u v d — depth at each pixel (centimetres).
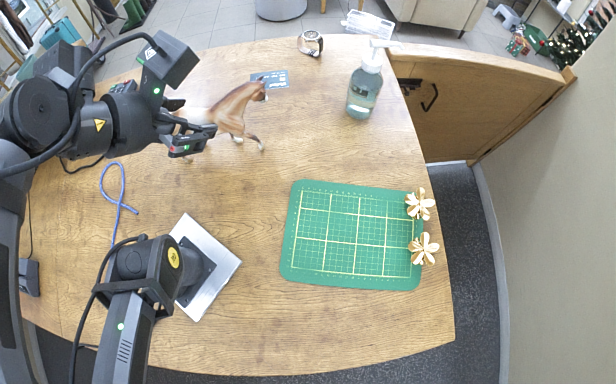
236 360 33.4
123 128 20.5
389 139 47.1
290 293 37.7
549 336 68.2
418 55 54.7
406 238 40.5
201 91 51.0
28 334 80.9
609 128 43.0
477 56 56.5
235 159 45.3
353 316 36.4
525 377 74.4
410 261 39.2
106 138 19.5
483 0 139.0
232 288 37.7
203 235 39.6
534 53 202.8
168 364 32.1
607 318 35.6
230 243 40.2
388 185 43.9
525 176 98.0
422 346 34.2
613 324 30.8
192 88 51.4
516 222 106.2
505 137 106.1
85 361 93.5
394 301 37.1
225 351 33.9
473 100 75.8
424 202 39.8
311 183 43.7
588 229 56.9
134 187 43.2
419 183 44.1
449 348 108.0
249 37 183.3
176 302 35.5
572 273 63.3
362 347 34.5
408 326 35.6
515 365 86.5
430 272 38.7
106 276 21.2
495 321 111.4
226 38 183.8
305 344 34.8
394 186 43.9
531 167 93.0
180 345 33.6
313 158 45.5
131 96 22.0
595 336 38.8
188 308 35.2
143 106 22.9
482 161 134.3
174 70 22.1
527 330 85.8
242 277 38.3
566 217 70.6
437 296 37.2
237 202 42.6
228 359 33.4
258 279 38.3
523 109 80.9
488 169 129.1
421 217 40.9
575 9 127.6
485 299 116.9
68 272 36.0
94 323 33.0
